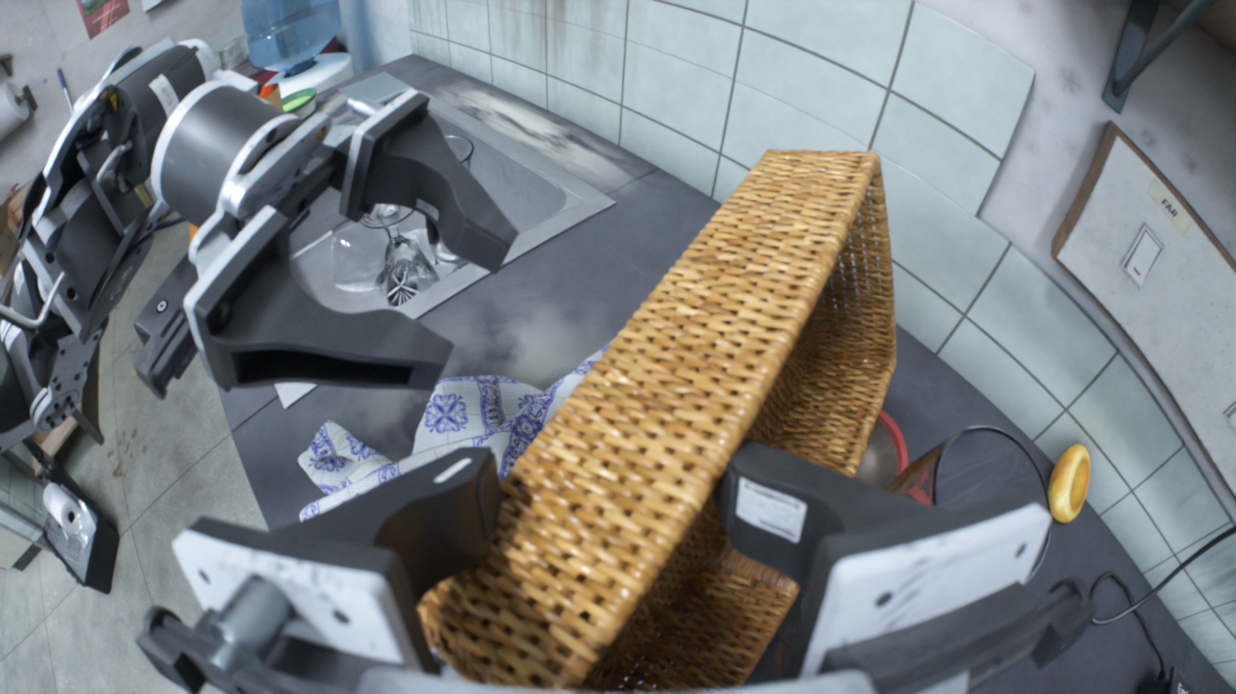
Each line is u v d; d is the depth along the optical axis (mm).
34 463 701
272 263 121
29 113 627
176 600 818
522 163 581
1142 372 236
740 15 380
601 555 108
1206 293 129
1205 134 99
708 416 125
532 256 478
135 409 1172
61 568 649
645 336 157
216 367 114
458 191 178
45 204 81
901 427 379
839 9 309
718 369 136
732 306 150
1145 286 186
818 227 162
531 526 121
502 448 308
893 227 400
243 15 1556
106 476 971
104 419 1107
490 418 359
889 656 50
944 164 326
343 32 1145
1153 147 150
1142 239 174
